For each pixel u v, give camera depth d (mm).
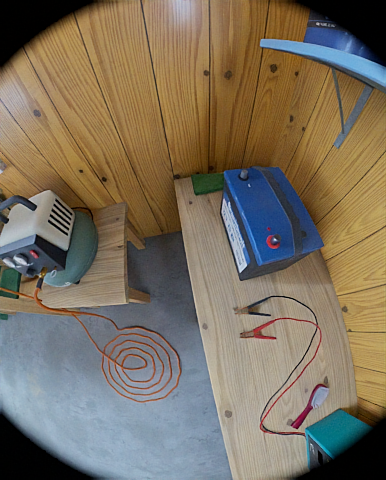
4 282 796
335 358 327
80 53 191
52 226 387
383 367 191
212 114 464
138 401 672
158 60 273
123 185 691
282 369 342
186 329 898
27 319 886
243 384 334
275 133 554
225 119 487
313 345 361
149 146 543
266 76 335
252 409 294
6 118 230
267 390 317
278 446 215
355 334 321
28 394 576
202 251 521
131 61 258
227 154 645
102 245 682
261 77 340
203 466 432
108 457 428
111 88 312
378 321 245
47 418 508
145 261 1103
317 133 369
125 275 632
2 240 310
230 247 513
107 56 226
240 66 309
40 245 332
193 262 506
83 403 632
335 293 423
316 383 301
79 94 292
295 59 267
